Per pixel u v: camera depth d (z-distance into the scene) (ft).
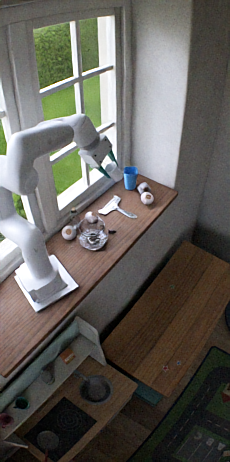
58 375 3.268
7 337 2.885
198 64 3.222
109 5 2.601
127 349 4.448
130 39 3.221
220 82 4.234
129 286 4.834
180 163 4.214
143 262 4.857
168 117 3.759
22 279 3.091
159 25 2.888
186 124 3.748
